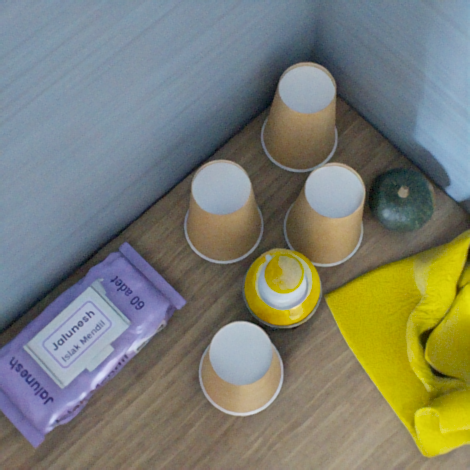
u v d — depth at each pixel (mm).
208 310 841
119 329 783
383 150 901
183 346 828
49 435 799
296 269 735
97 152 694
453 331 799
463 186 849
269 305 755
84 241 822
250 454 793
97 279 811
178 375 818
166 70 676
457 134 786
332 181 774
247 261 858
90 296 794
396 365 819
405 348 825
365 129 909
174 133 786
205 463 791
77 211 754
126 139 717
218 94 795
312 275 758
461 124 768
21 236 707
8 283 761
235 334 725
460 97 737
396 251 862
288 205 879
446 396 744
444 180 872
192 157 871
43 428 768
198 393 813
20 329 834
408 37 736
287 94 804
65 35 534
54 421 775
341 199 768
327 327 835
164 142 784
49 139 618
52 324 784
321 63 908
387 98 844
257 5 713
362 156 898
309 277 757
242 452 794
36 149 615
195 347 828
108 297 804
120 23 571
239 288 848
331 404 809
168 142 792
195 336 831
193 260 858
